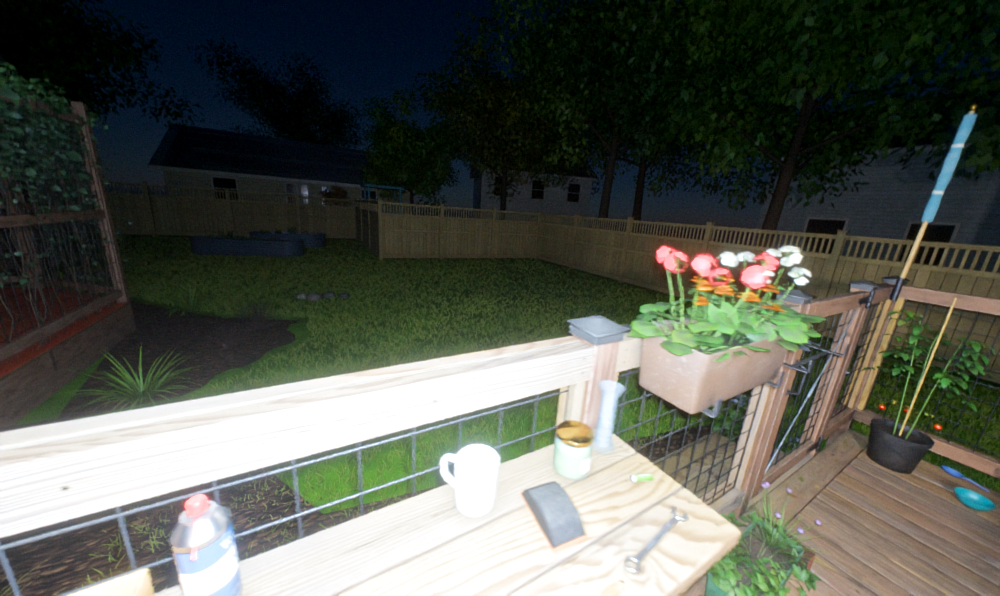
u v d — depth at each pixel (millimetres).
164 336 4224
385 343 4518
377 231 11332
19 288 4413
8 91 2695
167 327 4516
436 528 582
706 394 780
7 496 368
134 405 2735
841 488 1986
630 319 6296
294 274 8049
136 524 1845
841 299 1717
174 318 4831
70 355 3177
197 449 448
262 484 2185
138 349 3853
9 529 376
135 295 5694
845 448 2364
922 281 5151
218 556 420
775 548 1434
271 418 485
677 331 803
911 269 5238
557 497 616
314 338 4502
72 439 406
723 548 592
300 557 519
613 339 835
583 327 832
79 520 1867
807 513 1790
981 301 2061
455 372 641
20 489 372
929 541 1677
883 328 2425
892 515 1818
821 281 6166
